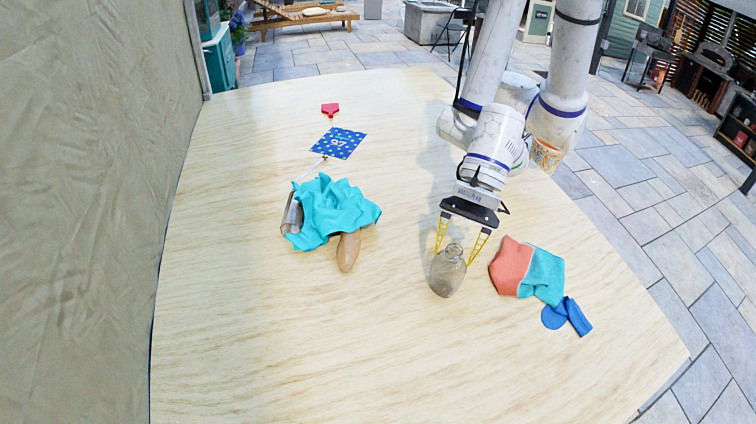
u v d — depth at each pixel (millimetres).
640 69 5761
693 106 4453
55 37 338
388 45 4553
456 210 647
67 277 361
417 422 515
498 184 611
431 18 4311
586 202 2063
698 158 2786
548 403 524
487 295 723
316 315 678
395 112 1361
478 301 711
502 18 614
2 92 231
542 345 622
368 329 659
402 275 763
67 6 356
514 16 608
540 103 869
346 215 812
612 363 569
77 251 403
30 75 287
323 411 525
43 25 300
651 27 3847
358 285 739
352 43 4610
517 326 661
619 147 2710
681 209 2050
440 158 1118
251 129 1247
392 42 4694
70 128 411
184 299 677
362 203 853
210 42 1998
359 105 1403
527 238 855
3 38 217
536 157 2156
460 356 614
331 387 562
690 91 4672
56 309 314
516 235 863
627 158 2567
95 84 497
